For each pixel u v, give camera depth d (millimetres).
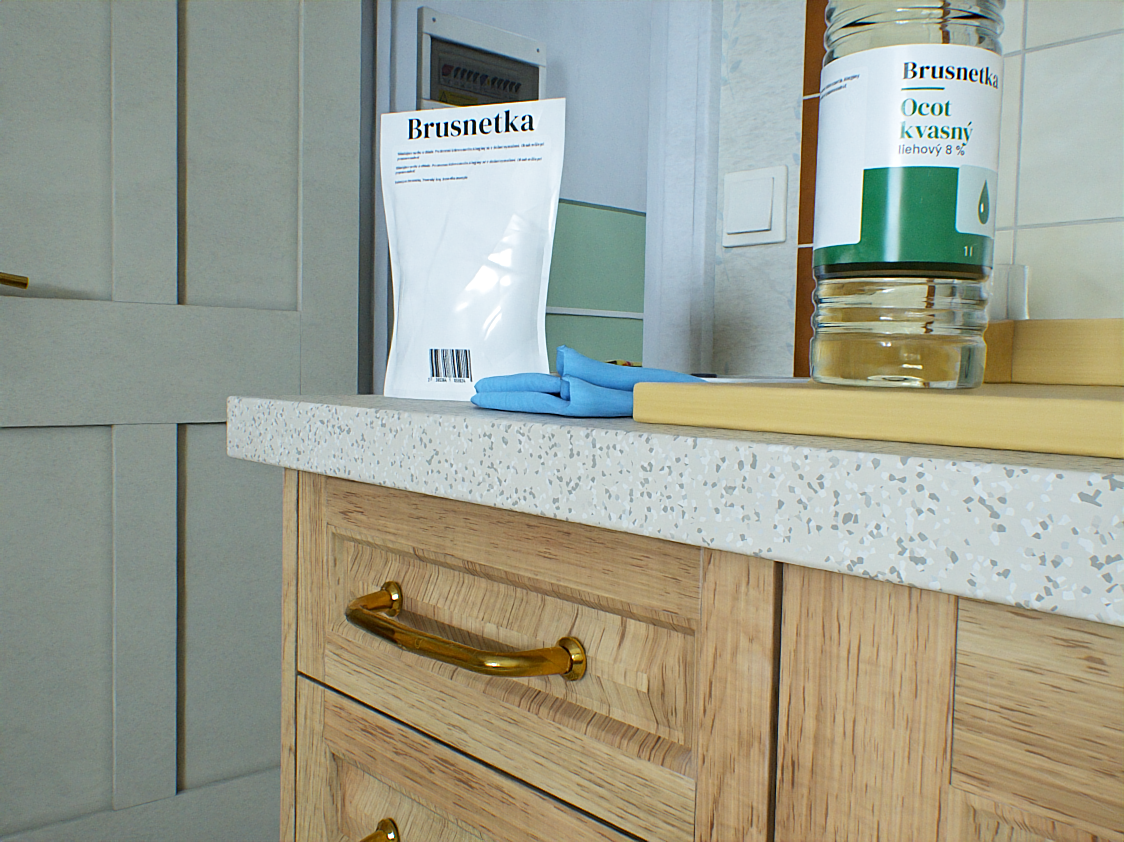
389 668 598
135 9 1491
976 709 337
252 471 1656
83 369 1473
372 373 1812
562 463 424
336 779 656
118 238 1493
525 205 638
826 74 451
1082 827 314
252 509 1660
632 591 452
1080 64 862
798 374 1074
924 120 420
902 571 312
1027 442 335
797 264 1073
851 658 371
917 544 308
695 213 1160
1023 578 285
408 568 594
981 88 423
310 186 1678
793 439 371
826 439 375
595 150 2722
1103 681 308
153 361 1534
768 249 1111
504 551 517
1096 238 856
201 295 1588
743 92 1132
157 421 1543
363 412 538
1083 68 861
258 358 1638
